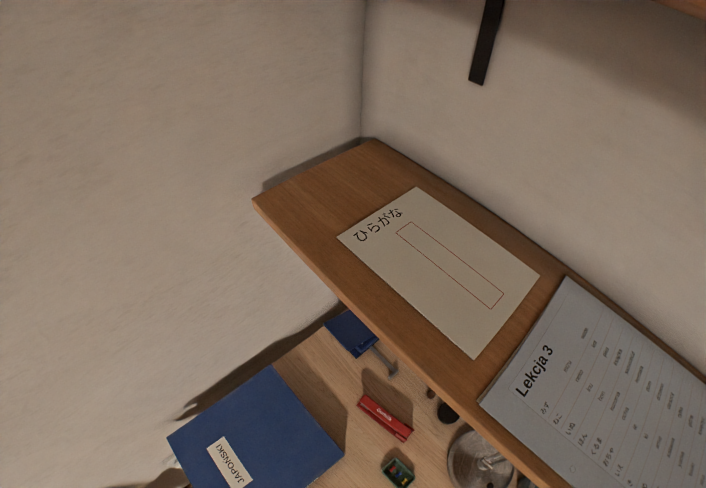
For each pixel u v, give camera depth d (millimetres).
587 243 335
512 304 331
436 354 296
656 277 279
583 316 318
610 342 295
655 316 296
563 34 244
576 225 337
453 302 333
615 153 264
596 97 252
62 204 281
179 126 336
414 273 356
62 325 352
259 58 352
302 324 883
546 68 276
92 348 411
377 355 829
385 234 393
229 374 767
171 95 307
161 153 339
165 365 565
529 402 259
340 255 373
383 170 481
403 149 507
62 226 293
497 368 286
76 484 555
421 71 398
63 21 192
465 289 344
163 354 543
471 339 305
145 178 342
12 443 366
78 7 194
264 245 575
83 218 308
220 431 636
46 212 271
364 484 620
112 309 406
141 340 482
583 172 301
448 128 417
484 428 249
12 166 223
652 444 220
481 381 278
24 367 331
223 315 609
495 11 276
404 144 499
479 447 655
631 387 260
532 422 247
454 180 458
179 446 602
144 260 405
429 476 631
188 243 448
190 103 329
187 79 309
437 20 336
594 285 351
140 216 365
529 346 297
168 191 375
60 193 273
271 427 652
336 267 361
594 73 242
